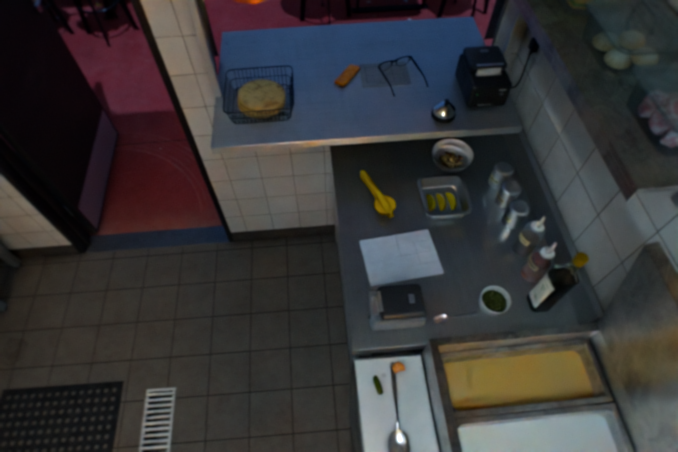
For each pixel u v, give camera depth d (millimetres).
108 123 2824
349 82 1593
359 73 1620
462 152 1616
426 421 1134
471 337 1143
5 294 2331
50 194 2169
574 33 897
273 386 2057
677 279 727
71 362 2127
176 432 1950
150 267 2412
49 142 2129
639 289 837
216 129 1473
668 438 866
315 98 1549
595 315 1186
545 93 1395
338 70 1631
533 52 1414
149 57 3435
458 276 1361
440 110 1451
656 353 829
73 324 2235
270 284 2346
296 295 2309
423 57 1667
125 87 3243
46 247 2378
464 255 1401
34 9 2104
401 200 1523
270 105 1472
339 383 2060
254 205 2214
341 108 1519
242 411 1997
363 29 1771
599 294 1198
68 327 2227
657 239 974
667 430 862
